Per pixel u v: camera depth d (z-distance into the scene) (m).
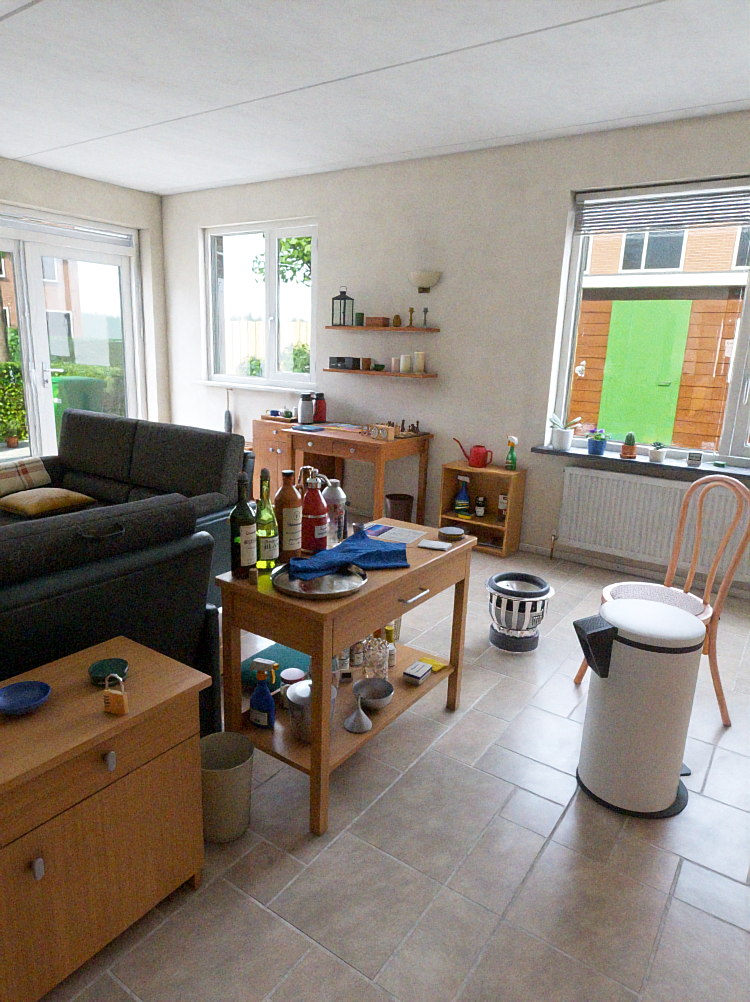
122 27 2.729
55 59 3.075
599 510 4.098
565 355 4.277
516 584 3.123
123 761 1.373
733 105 3.327
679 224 3.729
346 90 3.320
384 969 1.467
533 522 4.481
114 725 1.286
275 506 1.992
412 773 2.140
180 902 1.619
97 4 2.546
